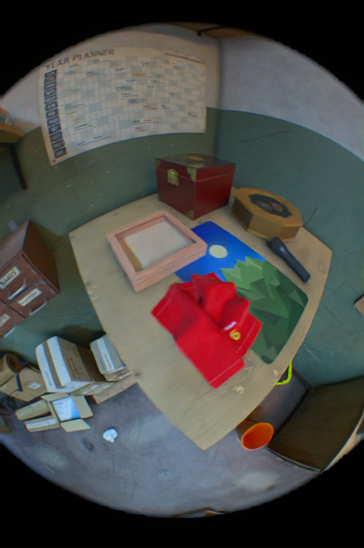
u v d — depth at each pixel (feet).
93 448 1.735
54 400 2.264
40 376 2.288
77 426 1.906
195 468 1.590
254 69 0.546
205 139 1.959
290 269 1.248
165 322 0.965
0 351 1.302
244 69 0.635
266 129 1.326
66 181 1.232
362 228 0.927
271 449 1.415
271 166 1.683
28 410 1.624
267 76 0.554
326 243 1.557
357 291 1.249
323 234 1.545
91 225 1.658
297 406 2.446
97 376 2.356
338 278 1.545
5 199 0.754
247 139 1.668
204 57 0.572
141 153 1.598
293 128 1.014
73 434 1.898
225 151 2.113
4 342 1.393
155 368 0.789
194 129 1.708
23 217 1.062
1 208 0.761
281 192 1.810
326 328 1.988
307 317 0.942
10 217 0.917
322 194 1.279
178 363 0.811
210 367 0.778
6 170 0.575
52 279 1.291
